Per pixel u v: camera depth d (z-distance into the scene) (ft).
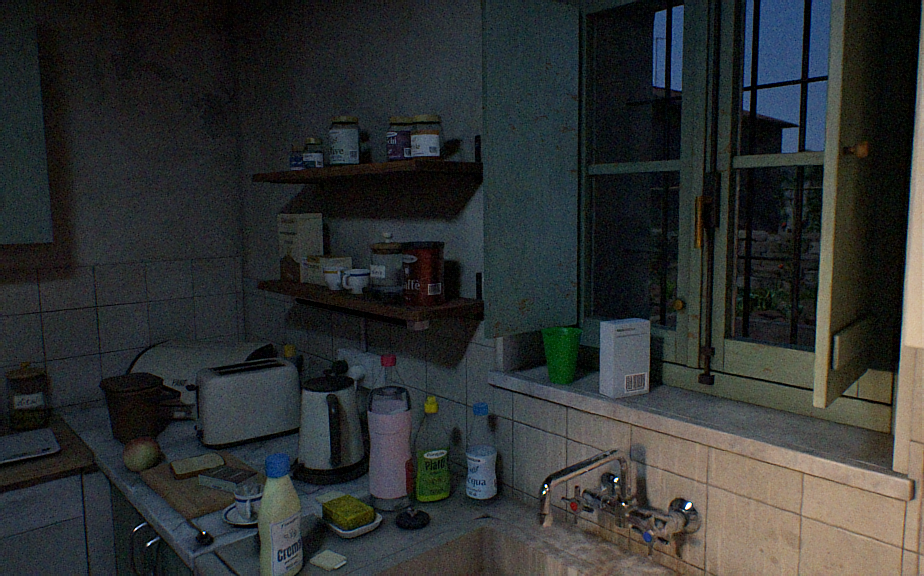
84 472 5.793
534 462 4.574
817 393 2.814
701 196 3.913
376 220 5.814
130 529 5.455
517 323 4.443
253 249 7.728
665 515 3.639
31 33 5.592
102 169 6.902
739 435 3.423
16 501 5.443
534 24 4.321
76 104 6.699
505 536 4.227
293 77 6.696
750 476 3.425
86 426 6.376
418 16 5.153
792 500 3.274
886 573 2.987
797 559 3.280
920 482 2.858
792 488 3.269
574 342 4.361
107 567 5.975
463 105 4.865
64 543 5.701
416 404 5.541
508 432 4.742
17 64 5.543
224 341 7.863
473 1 4.690
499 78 4.179
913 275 2.131
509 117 4.255
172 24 7.244
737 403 3.962
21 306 6.489
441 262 4.655
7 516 5.410
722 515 3.560
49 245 6.637
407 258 4.604
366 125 5.807
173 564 4.655
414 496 4.784
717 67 3.904
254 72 7.327
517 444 4.684
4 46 5.476
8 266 6.422
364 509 4.308
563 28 4.483
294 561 3.758
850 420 3.546
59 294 6.696
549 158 4.501
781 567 3.343
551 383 4.439
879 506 2.986
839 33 2.641
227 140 7.740
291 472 5.233
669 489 3.791
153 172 7.232
